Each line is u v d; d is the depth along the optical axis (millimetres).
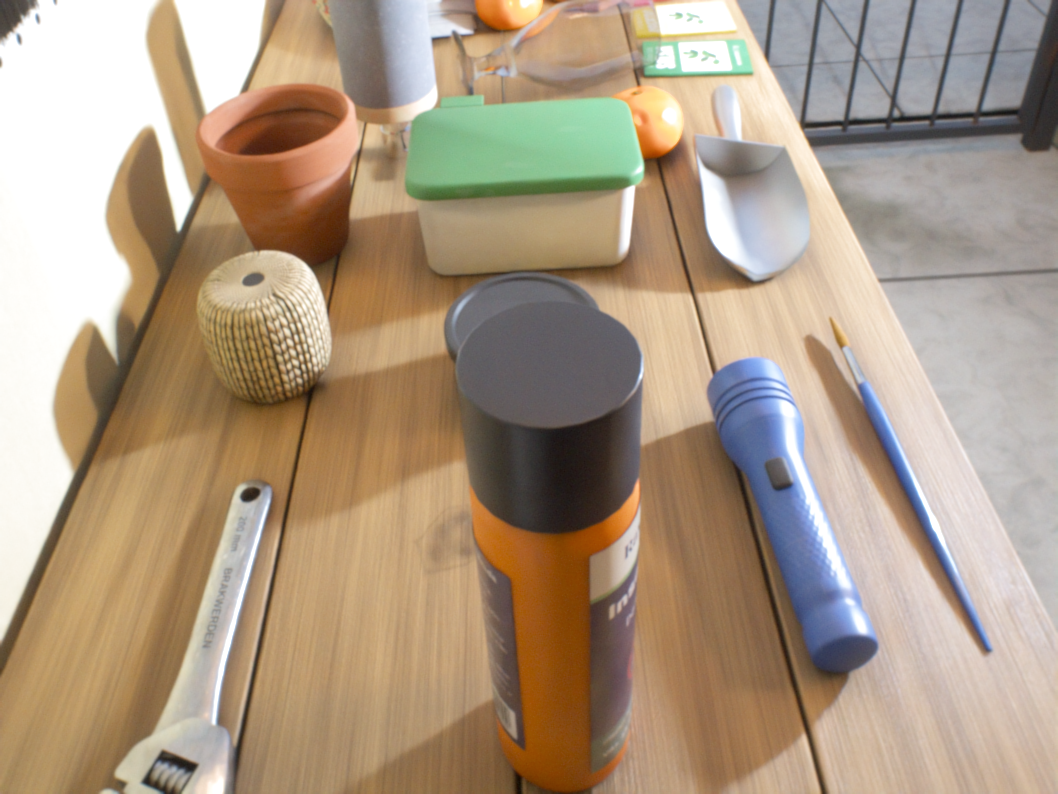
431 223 649
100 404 606
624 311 639
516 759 400
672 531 500
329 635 467
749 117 826
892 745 408
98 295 611
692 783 401
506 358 294
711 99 793
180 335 653
